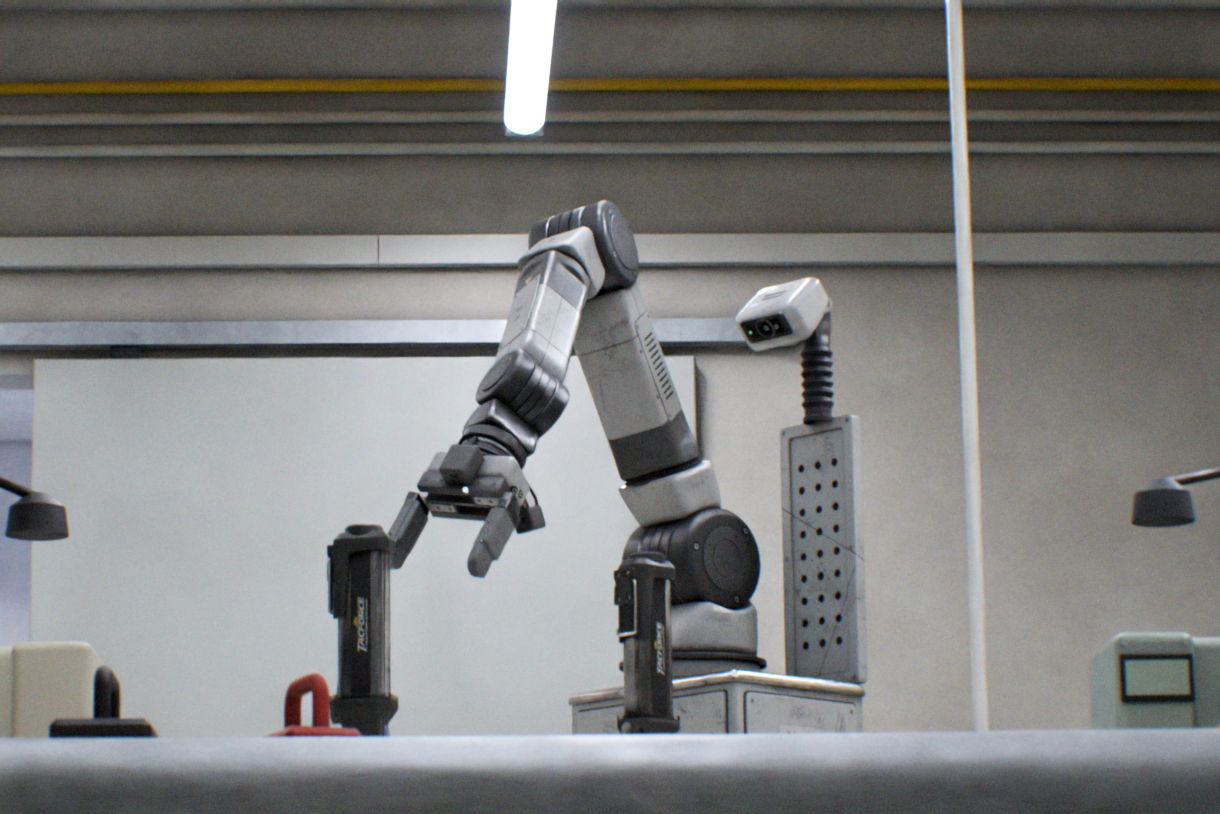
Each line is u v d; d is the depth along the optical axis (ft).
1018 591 24.872
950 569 24.899
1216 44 25.724
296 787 7.362
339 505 24.761
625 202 25.423
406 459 24.834
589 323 13.066
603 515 24.768
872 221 25.415
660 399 13.094
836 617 13.147
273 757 7.395
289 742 7.439
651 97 25.587
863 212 25.428
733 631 13.040
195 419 24.876
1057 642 24.800
